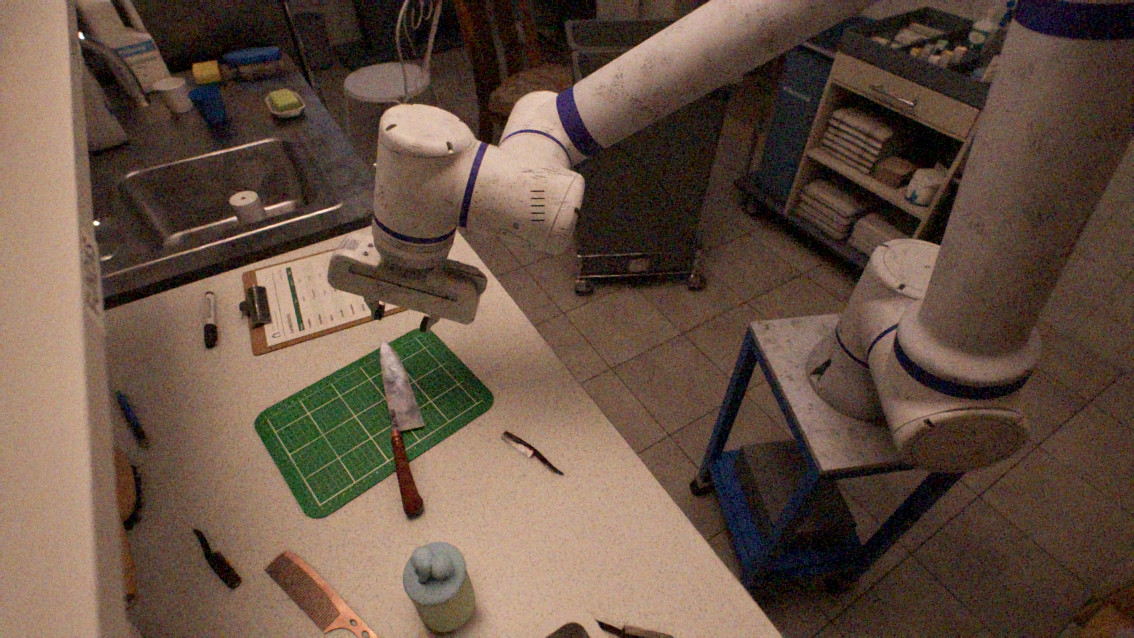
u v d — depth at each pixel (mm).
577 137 697
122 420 840
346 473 782
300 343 950
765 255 2519
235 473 783
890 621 1481
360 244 733
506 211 625
